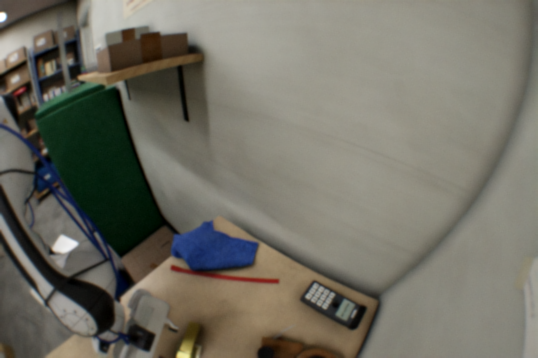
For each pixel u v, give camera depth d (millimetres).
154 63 338
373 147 309
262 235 671
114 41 401
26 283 633
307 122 366
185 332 349
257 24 318
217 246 561
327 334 358
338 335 351
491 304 71
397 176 302
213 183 697
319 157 387
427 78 203
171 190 1061
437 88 199
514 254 73
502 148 150
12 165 109
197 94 518
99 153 962
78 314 106
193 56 411
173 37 367
